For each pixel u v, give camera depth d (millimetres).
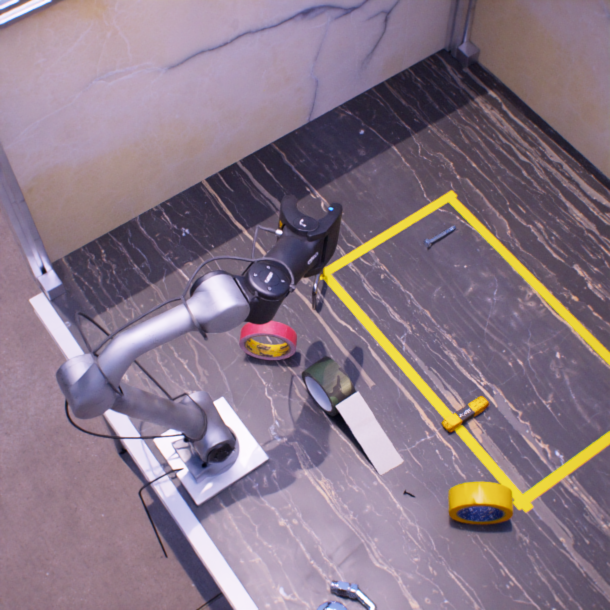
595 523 1740
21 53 1588
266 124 2126
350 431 1835
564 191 2107
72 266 2028
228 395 1876
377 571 1703
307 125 2209
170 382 1891
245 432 1825
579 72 2022
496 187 2115
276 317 1961
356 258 2028
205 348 1928
